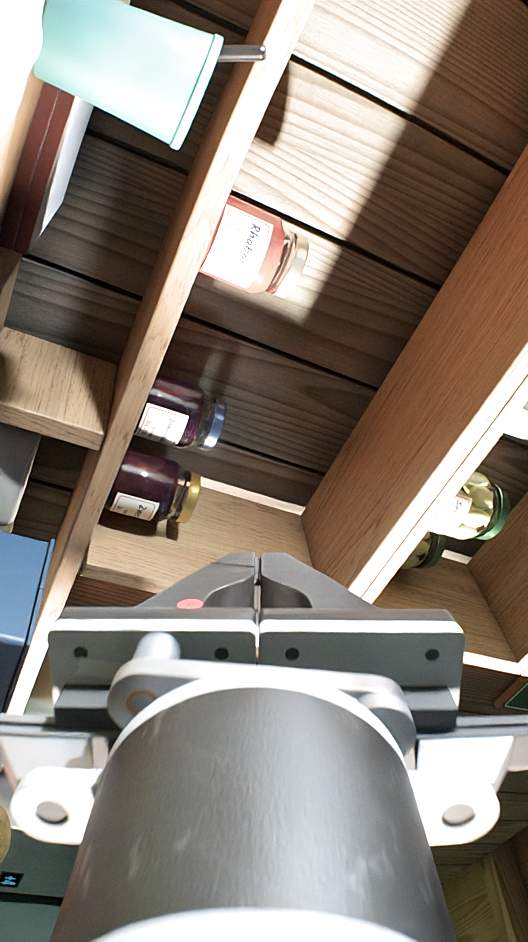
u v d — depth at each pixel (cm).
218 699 9.9
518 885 174.7
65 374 66.7
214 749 8.8
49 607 72.6
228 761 8.5
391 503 68.7
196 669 11.4
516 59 60.1
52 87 41.0
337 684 11.3
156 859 7.1
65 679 13.2
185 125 37.0
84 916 6.9
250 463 86.3
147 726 10.1
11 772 11.7
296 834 7.3
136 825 7.9
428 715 12.5
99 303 71.0
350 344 77.4
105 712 12.5
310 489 90.2
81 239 66.7
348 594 17.0
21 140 41.5
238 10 55.4
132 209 65.5
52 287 69.3
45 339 72.8
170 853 7.1
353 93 61.0
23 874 104.0
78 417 61.3
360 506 74.9
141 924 6.3
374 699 11.0
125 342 74.1
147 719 10.3
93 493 63.8
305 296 73.1
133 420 59.3
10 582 56.1
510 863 180.2
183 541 74.5
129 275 69.5
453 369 65.3
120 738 10.7
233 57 36.2
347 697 10.6
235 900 6.3
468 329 64.8
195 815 7.7
